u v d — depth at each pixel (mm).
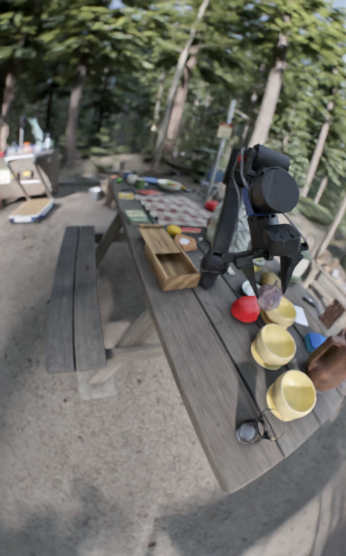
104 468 623
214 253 559
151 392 1020
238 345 485
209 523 430
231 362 441
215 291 641
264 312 577
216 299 611
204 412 335
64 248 1173
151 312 543
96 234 1467
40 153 1767
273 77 3841
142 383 1053
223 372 416
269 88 4241
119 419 855
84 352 686
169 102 4711
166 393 1030
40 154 1777
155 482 615
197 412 333
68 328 747
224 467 245
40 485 427
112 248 2076
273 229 246
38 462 525
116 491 537
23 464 478
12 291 1300
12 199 2836
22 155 1579
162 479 634
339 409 989
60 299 853
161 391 1037
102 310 1409
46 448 605
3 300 1207
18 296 1284
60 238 2041
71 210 2705
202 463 727
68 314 801
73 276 994
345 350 308
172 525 417
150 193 1355
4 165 2002
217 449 275
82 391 918
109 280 1677
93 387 956
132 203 1154
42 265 1629
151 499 534
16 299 1257
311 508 384
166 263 699
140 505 497
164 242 730
